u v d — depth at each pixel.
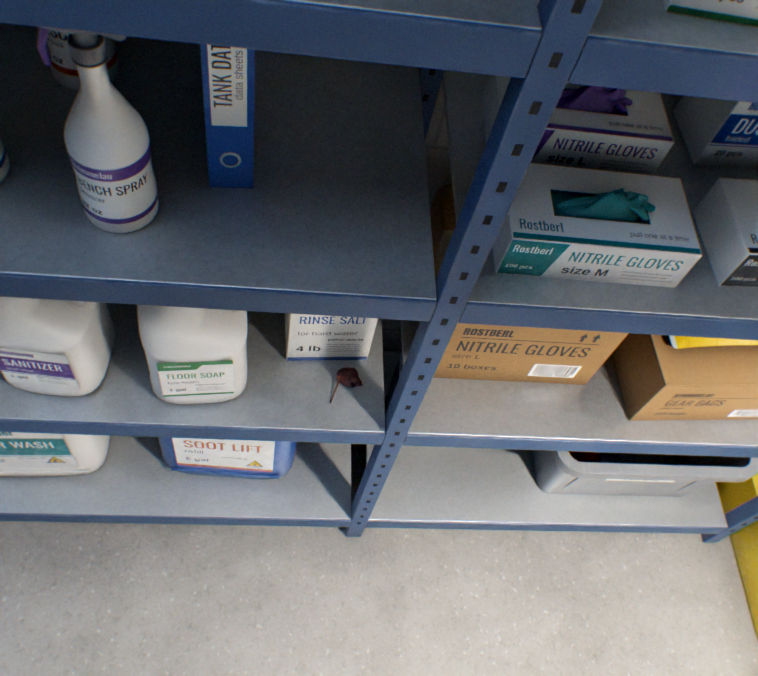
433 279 0.916
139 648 1.563
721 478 1.570
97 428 1.187
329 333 1.215
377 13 0.560
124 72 1.017
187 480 1.638
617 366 1.362
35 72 0.993
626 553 1.829
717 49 0.600
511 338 1.195
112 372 1.222
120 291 0.862
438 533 1.784
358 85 1.073
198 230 0.901
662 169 1.078
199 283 0.863
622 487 1.705
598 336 1.196
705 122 1.064
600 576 1.790
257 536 1.717
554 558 1.795
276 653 1.597
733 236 0.951
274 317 1.322
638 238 0.906
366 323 1.199
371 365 1.301
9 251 0.847
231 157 0.895
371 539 1.753
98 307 1.121
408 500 1.689
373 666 1.612
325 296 0.882
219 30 0.567
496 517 1.700
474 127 1.064
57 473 1.570
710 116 1.053
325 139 1.009
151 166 0.850
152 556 1.660
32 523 1.658
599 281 0.953
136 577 1.633
